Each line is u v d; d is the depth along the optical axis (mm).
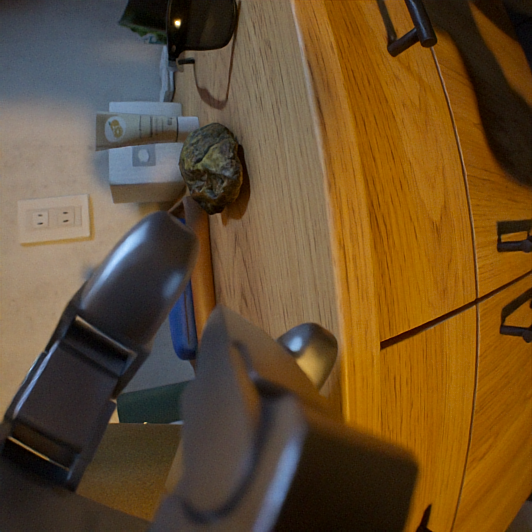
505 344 238
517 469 292
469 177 212
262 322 201
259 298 201
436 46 214
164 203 482
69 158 417
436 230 184
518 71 354
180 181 372
